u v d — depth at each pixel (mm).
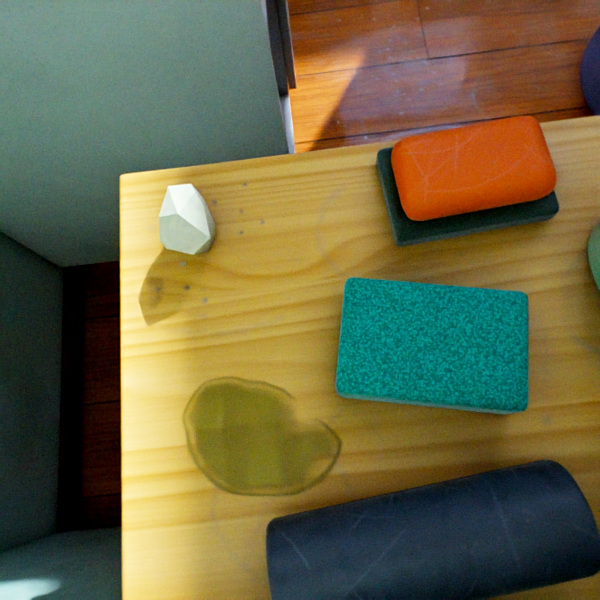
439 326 282
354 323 285
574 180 337
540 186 298
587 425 297
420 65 1405
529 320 315
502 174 298
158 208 349
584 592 276
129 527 298
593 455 293
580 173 338
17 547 921
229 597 285
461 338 280
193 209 306
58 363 1154
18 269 1043
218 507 298
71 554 788
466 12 1441
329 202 343
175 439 309
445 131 309
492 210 318
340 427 305
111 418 1208
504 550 236
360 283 291
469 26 1428
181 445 308
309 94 1402
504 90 1370
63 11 527
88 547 837
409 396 274
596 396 301
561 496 243
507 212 317
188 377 318
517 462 295
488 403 271
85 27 549
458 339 280
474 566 235
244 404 311
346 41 1440
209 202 348
